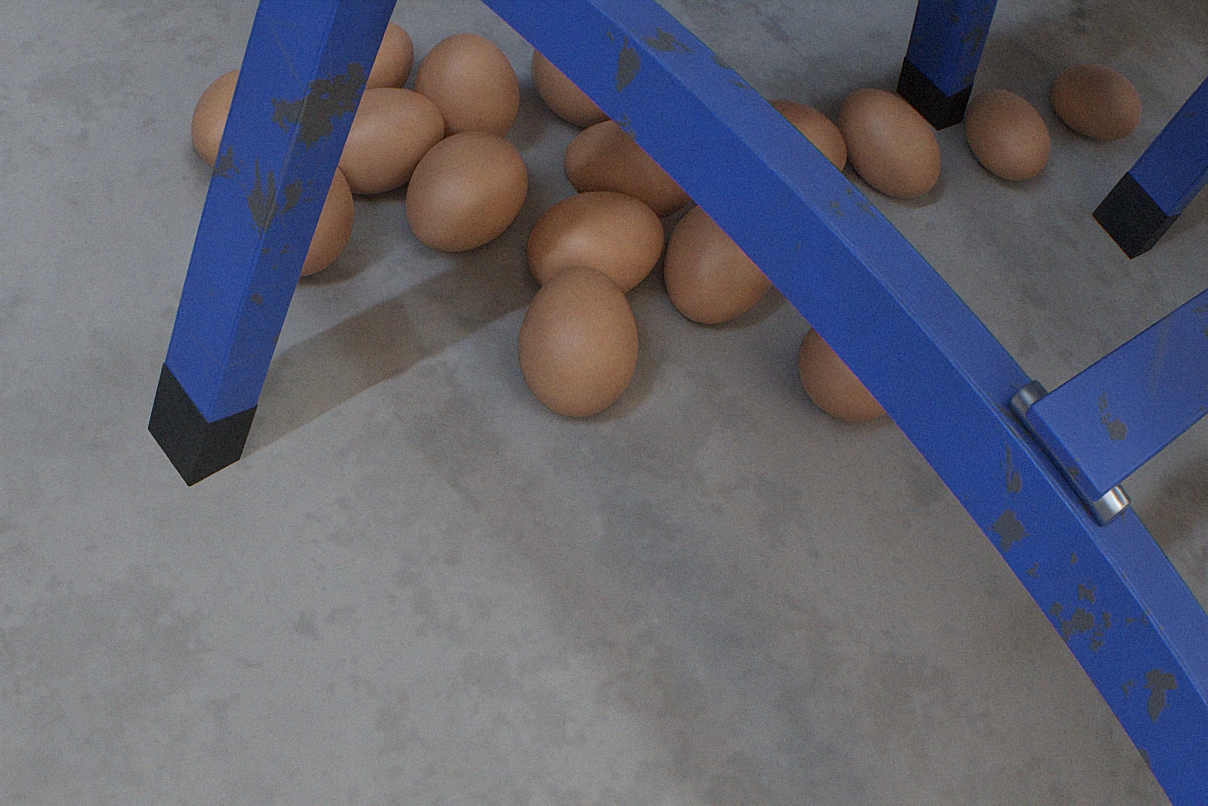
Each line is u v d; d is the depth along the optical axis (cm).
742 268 47.8
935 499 49.2
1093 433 20.3
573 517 48.6
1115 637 21.0
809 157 23.4
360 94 34.2
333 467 49.1
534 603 47.6
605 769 45.8
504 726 46.2
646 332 51.2
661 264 52.3
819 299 23.5
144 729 46.1
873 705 46.6
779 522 48.7
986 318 52.1
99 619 47.3
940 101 53.5
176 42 56.1
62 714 46.3
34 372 50.4
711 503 48.9
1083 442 20.2
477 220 49.2
